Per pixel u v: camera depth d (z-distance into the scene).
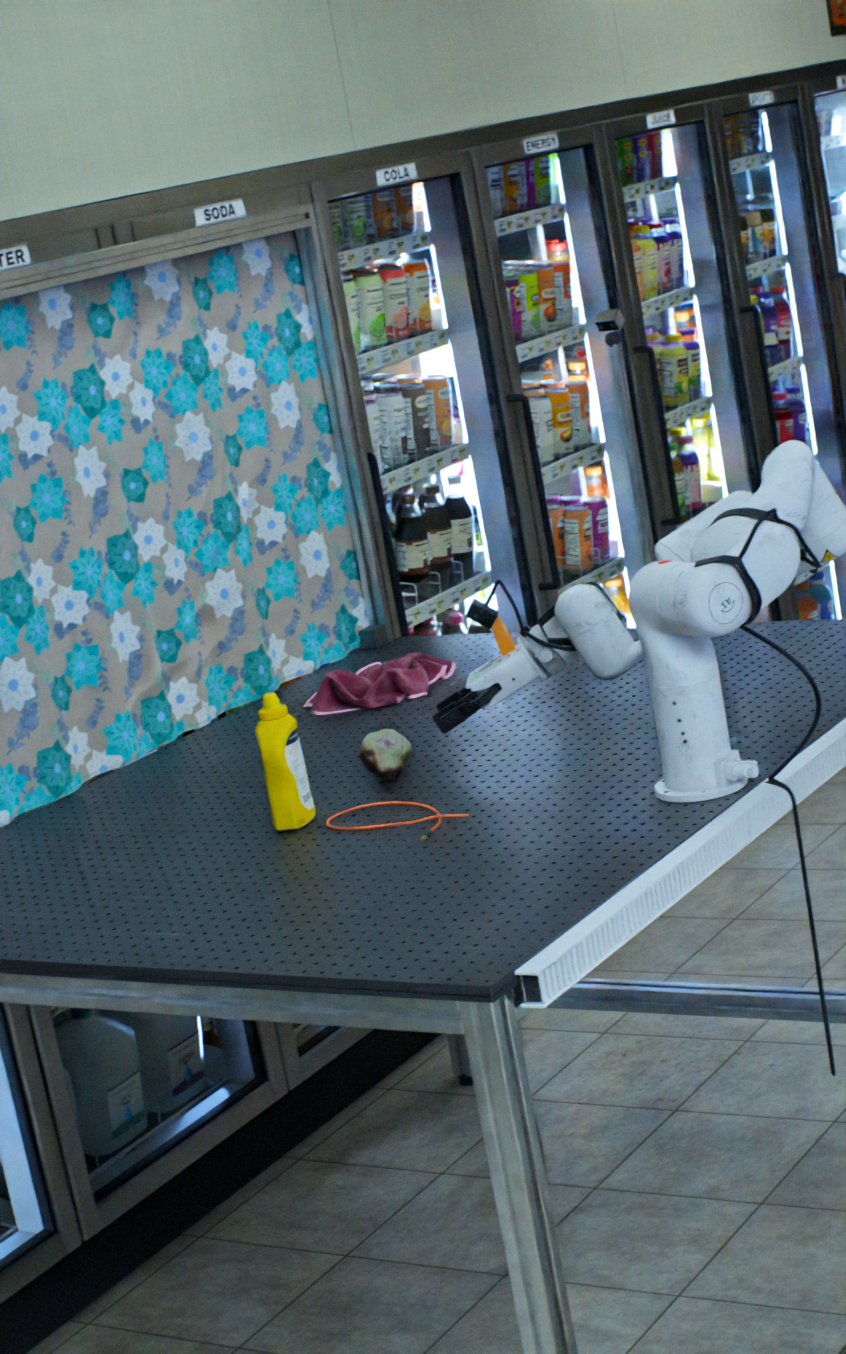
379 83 4.951
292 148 4.690
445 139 5.155
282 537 4.373
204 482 4.196
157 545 4.090
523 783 3.462
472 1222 4.155
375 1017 2.804
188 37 4.426
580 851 3.106
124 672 4.009
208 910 3.143
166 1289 4.107
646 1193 4.144
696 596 3.113
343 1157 4.519
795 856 5.747
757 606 3.143
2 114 4.002
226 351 4.268
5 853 3.590
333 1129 4.656
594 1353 3.641
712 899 5.557
